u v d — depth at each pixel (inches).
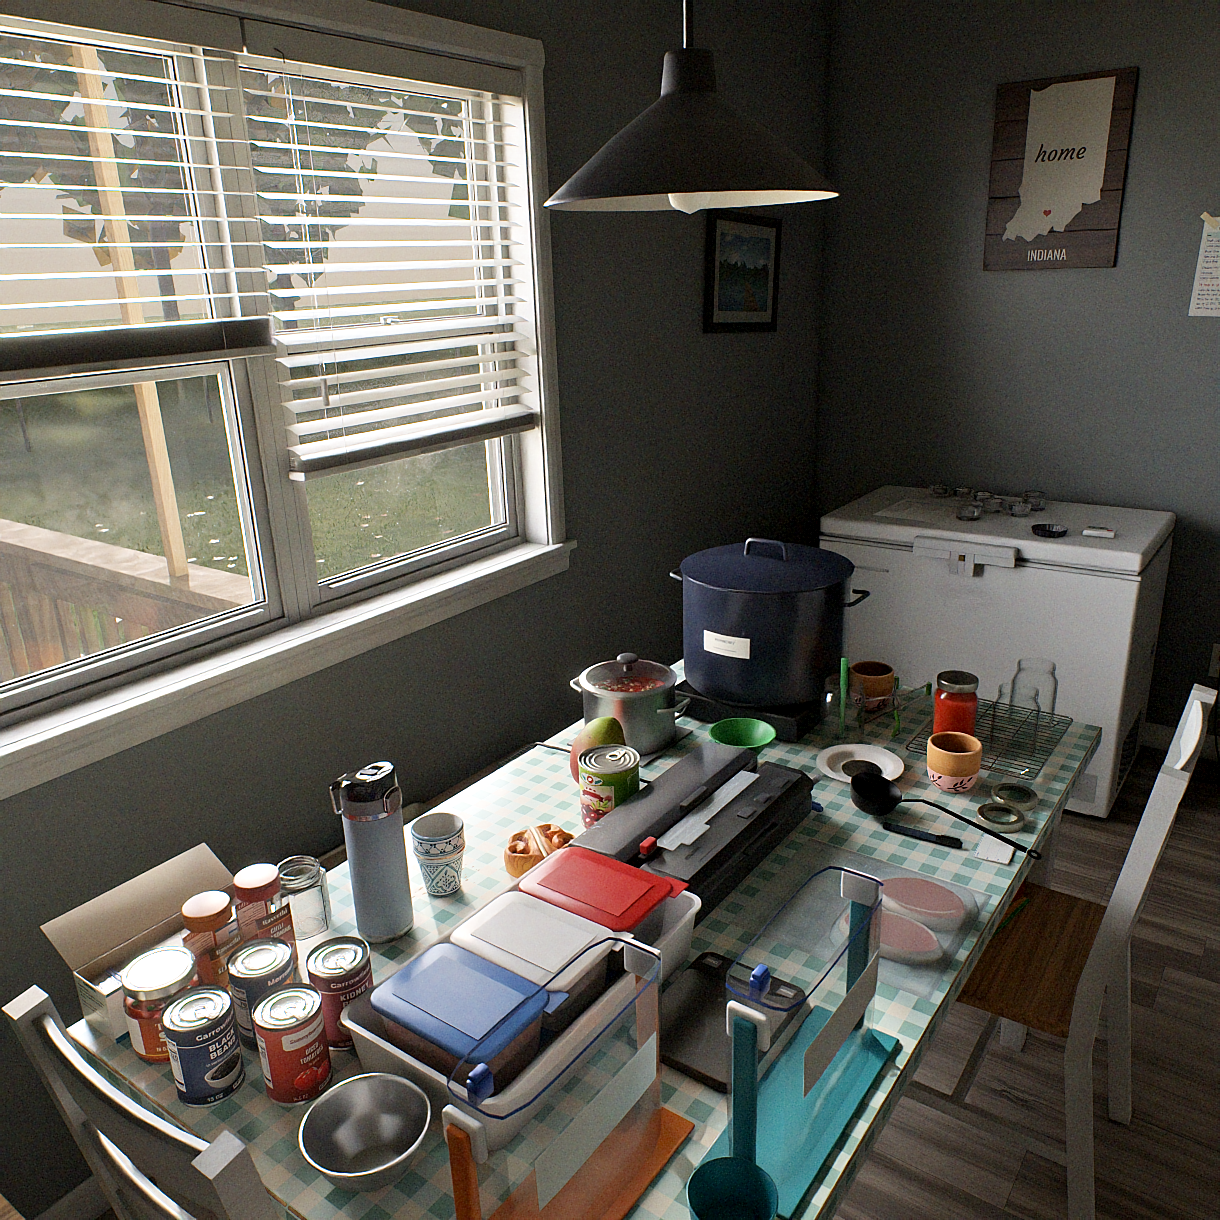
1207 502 125.61
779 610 74.41
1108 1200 72.37
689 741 78.27
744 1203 39.49
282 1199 40.70
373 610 86.32
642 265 110.03
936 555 119.69
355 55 75.97
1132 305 124.33
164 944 52.88
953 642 123.00
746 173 45.55
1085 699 115.62
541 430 100.75
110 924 52.52
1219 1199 72.13
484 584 96.69
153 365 67.68
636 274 109.41
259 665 76.45
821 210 142.41
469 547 99.78
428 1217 39.67
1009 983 68.06
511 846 62.31
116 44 63.89
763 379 136.73
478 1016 43.94
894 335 142.52
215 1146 34.52
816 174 48.59
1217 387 121.54
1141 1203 72.05
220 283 74.99
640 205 58.28
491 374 95.90
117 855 71.03
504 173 94.44
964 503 132.38
